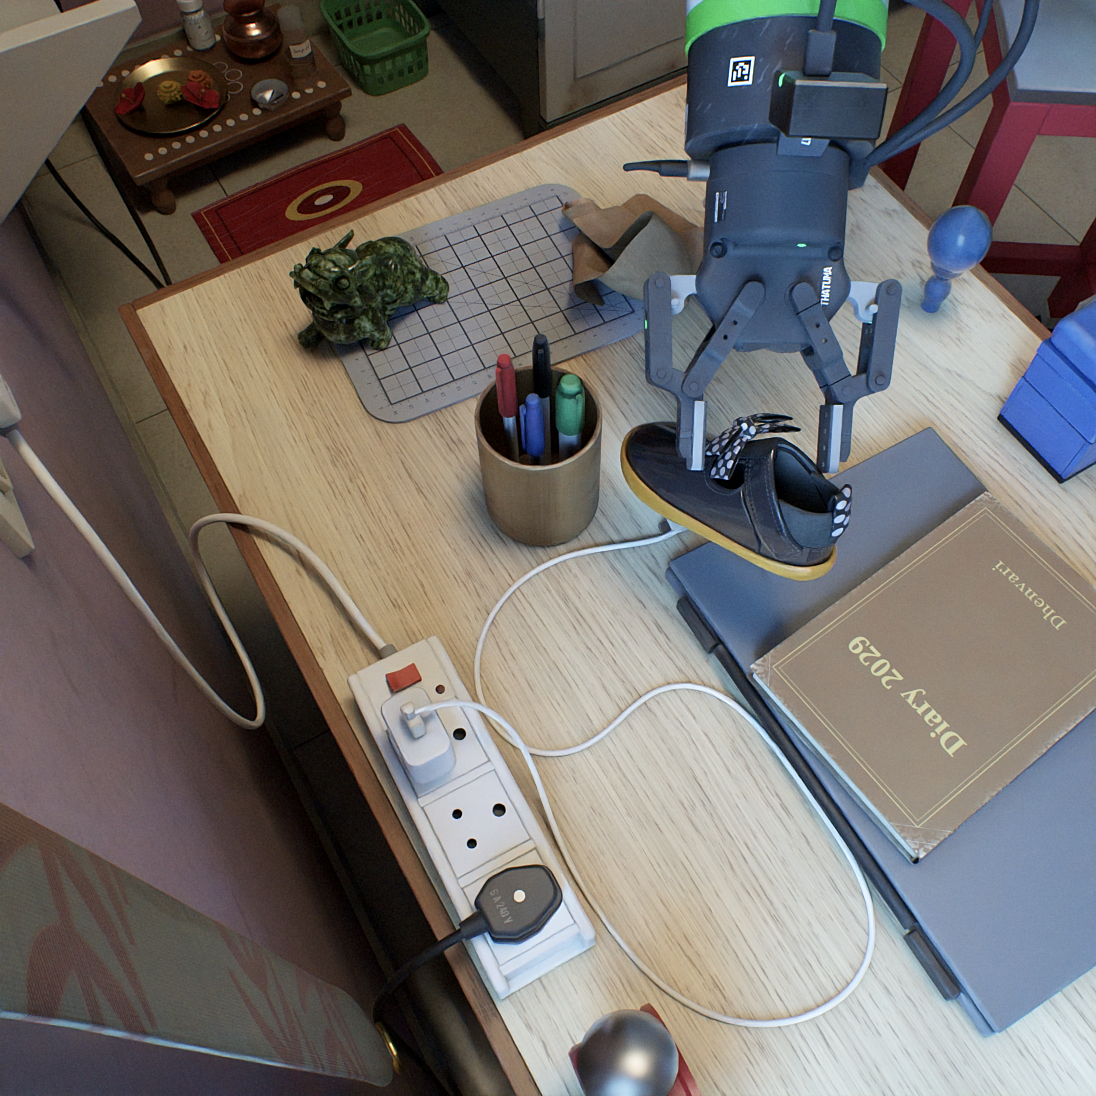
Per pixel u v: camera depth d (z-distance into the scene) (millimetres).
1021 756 610
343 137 1893
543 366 632
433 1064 1093
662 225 764
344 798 1327
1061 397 702
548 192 877
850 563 691
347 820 1314
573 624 694
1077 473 743
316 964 725
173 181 1846
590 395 661
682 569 689
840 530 561
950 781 603
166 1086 325
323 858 1133
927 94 1257
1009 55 532
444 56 2003
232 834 665
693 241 832
